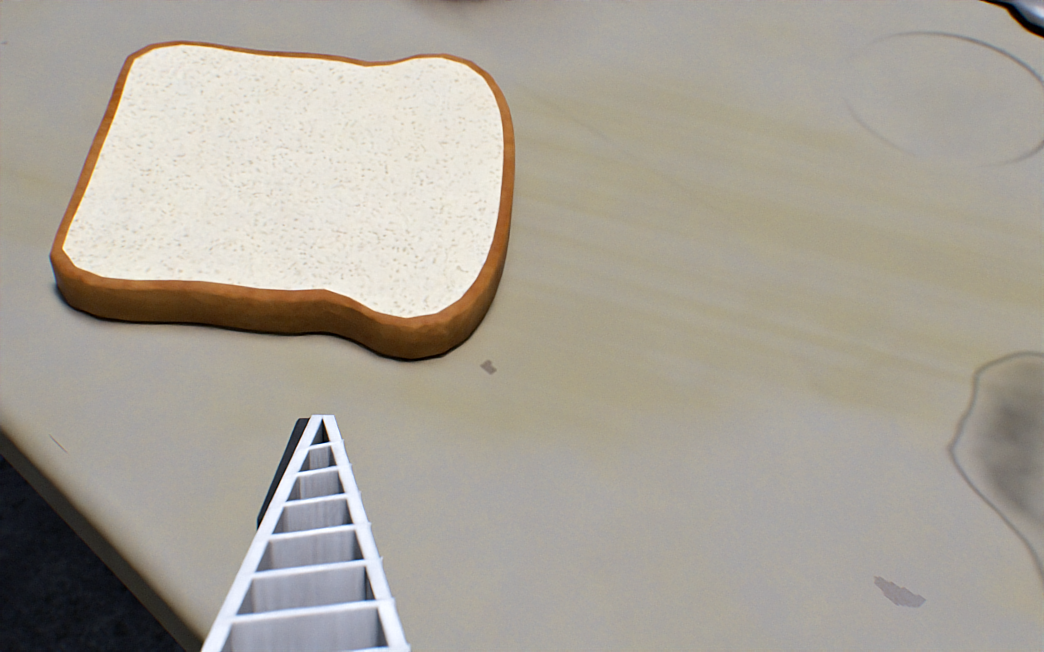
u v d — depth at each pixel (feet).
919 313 1.214
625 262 1.233
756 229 1.273
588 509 1.051
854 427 1.123
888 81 1.434
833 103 1.404
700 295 1.211
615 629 0.985
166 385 1.105
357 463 1.066
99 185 1.187
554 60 1.423
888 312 1.213
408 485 1.055
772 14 1.501
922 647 0.994
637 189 1.299
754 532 1.048
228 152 1.227
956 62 1.462
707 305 1.204
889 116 1.396
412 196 1.206
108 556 1.045
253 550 0.469
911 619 1.008
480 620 0.982
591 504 1.055
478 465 1.072
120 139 1.228
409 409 1.104
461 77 1.322
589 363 1.150
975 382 1.165
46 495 1.089
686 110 1.383
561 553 1.023
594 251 1.239
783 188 1.313
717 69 1.430
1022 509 1.081
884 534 1.056
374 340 1.128
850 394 1.147
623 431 1.104
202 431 1.077
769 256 1.250
